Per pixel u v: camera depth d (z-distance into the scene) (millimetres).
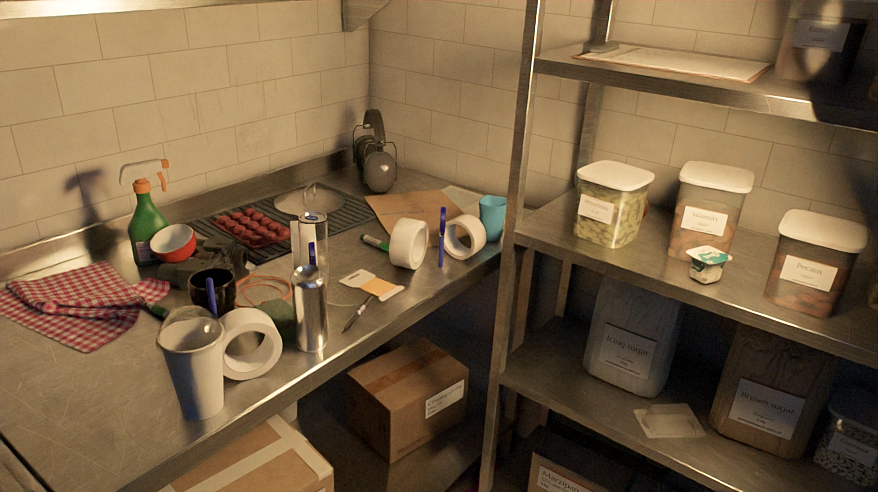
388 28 1822
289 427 1622
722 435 1343
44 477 823
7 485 810
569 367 1536
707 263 1118
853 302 1116
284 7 1611
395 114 1917
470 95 1723
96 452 865
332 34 1765
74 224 1355
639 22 1382
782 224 1064
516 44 1585
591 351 1489
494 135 1718
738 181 1167
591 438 1643
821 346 1024
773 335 1247
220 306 1081
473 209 1685
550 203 1480
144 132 1416
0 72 1161
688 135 1398
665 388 1478
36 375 1005
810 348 1216
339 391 2061
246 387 999
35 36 1188
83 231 1355
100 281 1273
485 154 1758
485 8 1605
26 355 1050
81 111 1295
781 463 1276
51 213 1310
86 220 1373
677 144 1419
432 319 2124
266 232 1453
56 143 1276
